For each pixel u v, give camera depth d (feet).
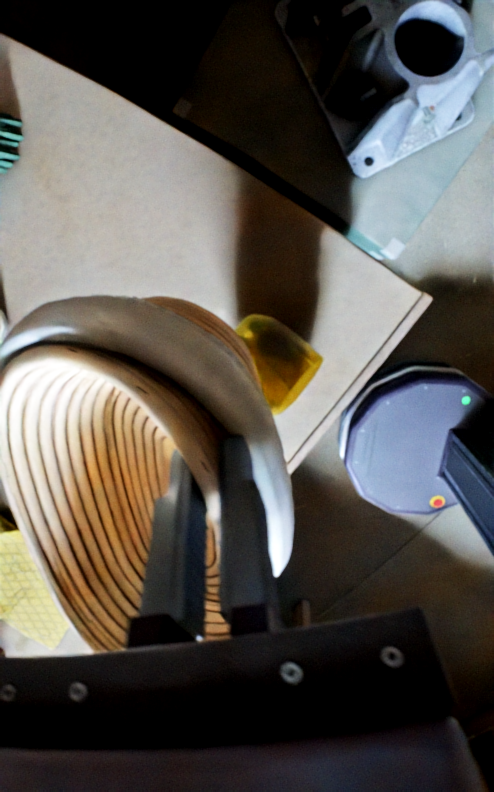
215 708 0.226
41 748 0.228
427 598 5.600
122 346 0.457
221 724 0.217
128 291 1.293
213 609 0.882
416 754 0.179
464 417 3.468
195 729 0.218
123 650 0.271
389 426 3.602
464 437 3.423
